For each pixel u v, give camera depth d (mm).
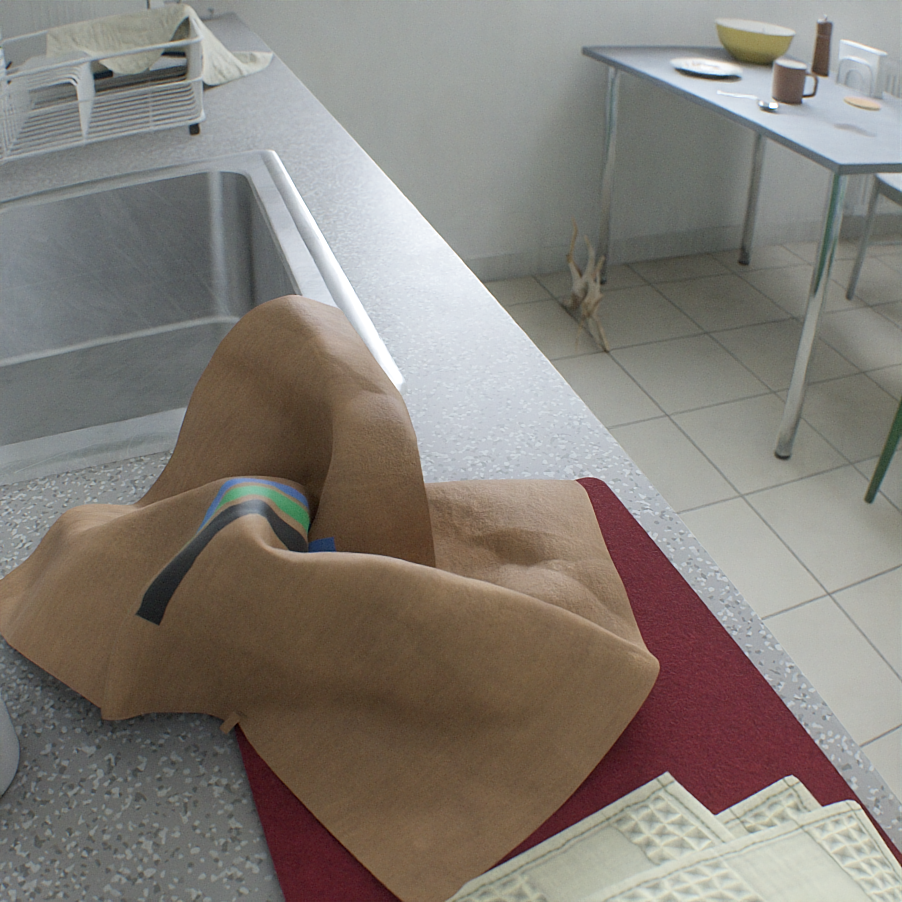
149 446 468
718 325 2503
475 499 414
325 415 378
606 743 302
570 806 291
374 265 661
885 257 2983
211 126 1021
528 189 2595
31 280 858
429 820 285
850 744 310
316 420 391
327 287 625
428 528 354
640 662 312
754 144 2623
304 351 383
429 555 361
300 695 310
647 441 2034
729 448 2011
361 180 825
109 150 964
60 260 860
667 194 2765
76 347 911
